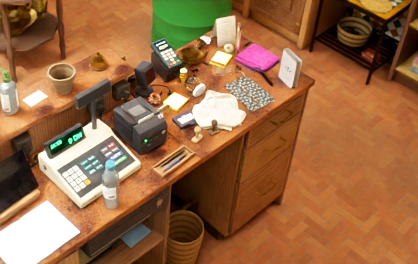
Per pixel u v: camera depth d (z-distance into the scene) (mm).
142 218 2427
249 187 3037
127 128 2523
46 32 4344
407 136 3896
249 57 3020
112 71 2642
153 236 2729
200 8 4228
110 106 2742
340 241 3268
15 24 4254
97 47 4659
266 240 3284
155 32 4570
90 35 4780
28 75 4397
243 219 3196
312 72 4418
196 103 2780
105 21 4931
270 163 3075
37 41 4260
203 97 2812
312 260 3178
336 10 4711
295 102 2912
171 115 2718
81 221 2267
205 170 3104
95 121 2490
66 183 2334
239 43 3019
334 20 4772
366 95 4216
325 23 4687
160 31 4487
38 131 2501
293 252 3220
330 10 4638
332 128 3963
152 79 2778
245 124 2671
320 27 4661
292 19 4579
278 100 2794
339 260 3175
